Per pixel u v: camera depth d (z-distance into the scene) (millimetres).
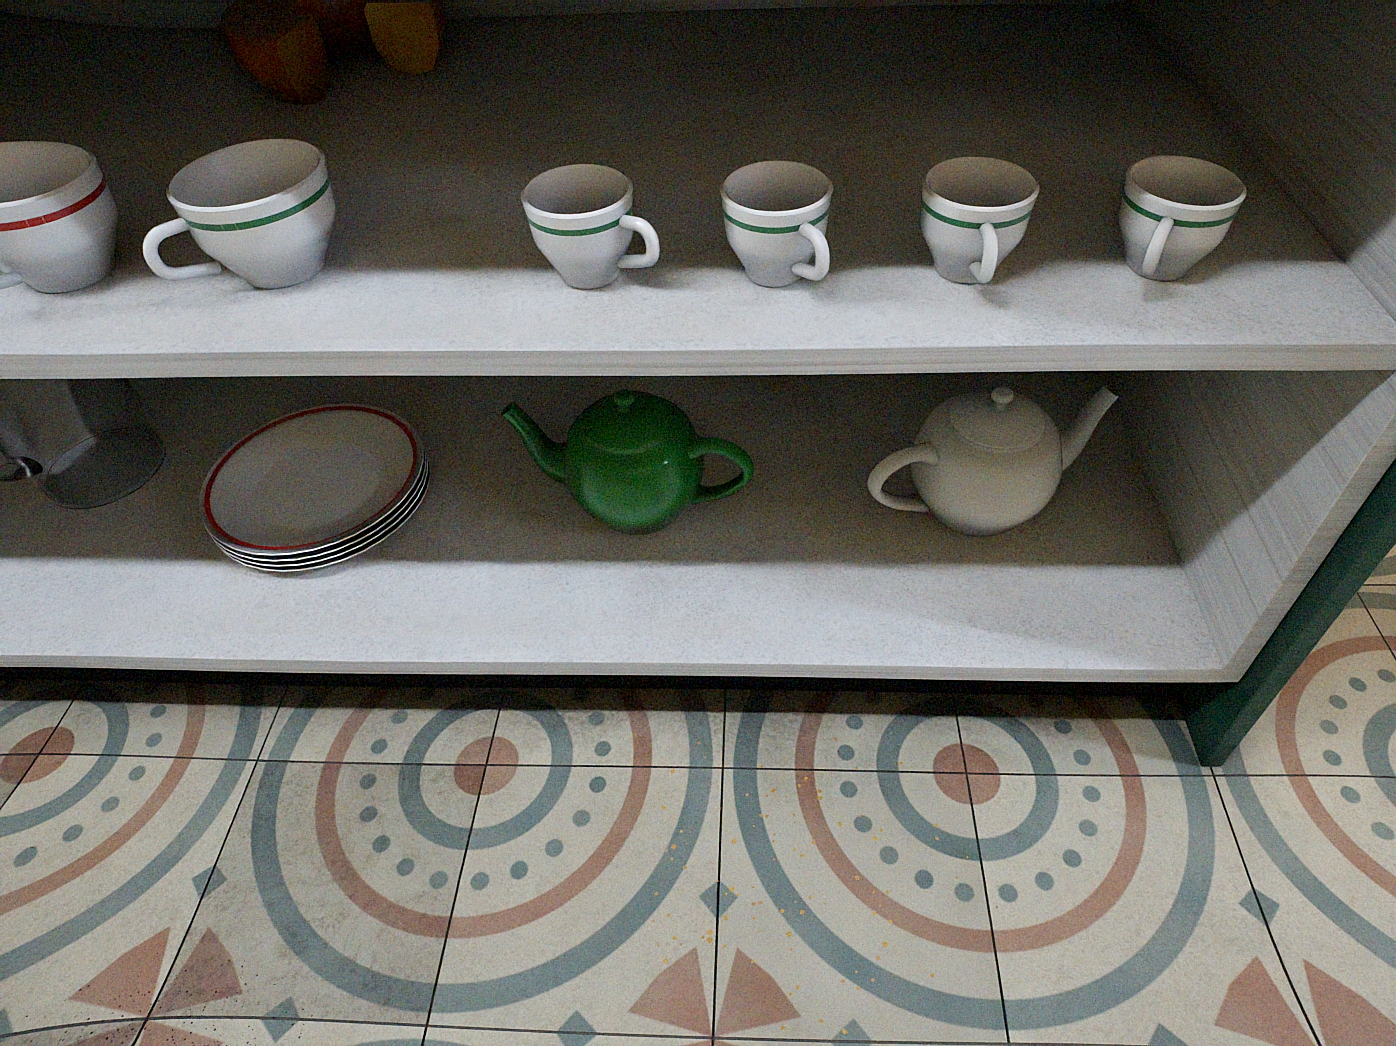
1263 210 554
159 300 530
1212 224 462
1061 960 628
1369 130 497
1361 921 639
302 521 757
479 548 762
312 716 790
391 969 642
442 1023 616
